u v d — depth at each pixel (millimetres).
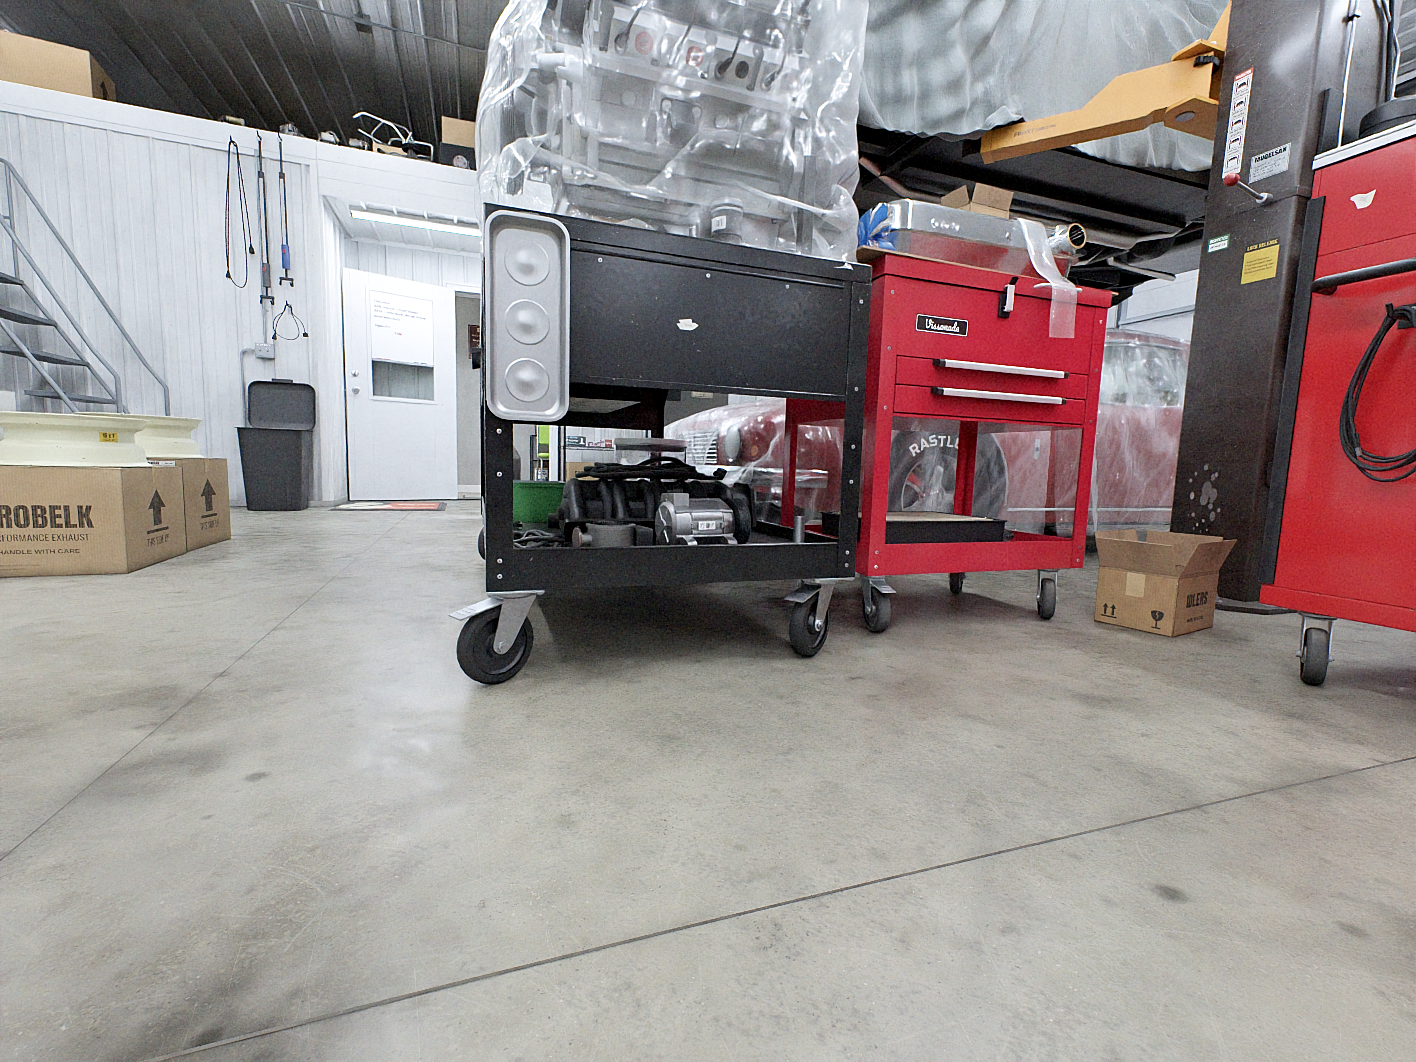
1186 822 830
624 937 598
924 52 2516
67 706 1089
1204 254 2333
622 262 1212
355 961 562
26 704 1093
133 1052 475
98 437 2224
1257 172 2178
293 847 719
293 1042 485
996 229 1784
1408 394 1235
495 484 1172
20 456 2104
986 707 1205
